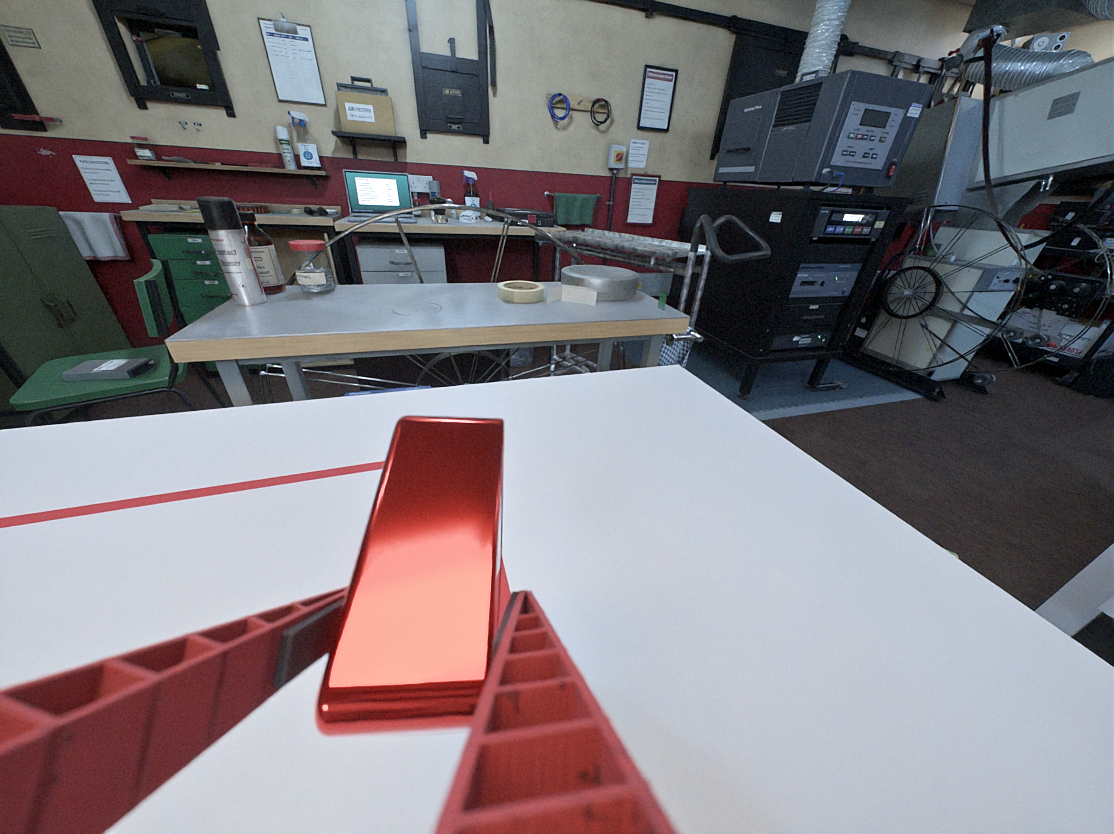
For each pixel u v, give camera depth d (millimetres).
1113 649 976
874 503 384
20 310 1628
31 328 1664
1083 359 2739
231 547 301
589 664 240
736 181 2288
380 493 93
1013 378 2927
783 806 188
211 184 2049
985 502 1660
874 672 245
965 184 2457
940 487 1734
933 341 2470
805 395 2472
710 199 2409
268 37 1842
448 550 86
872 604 286
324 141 2095
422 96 2101
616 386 584
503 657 57
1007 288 2400
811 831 181
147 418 448
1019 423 2302
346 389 2248
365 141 2145
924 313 2480
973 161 2423
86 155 1867
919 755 209
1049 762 209
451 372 1728
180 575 279
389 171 2244
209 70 1830
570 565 303
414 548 85
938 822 186
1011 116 2238
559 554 311
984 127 2173
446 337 671
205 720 54
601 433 469
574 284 884
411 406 502
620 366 2748
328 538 313
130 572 279
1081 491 1760
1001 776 203
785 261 1944
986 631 272
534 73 2214
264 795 183
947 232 2560
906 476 1792
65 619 248
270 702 215
